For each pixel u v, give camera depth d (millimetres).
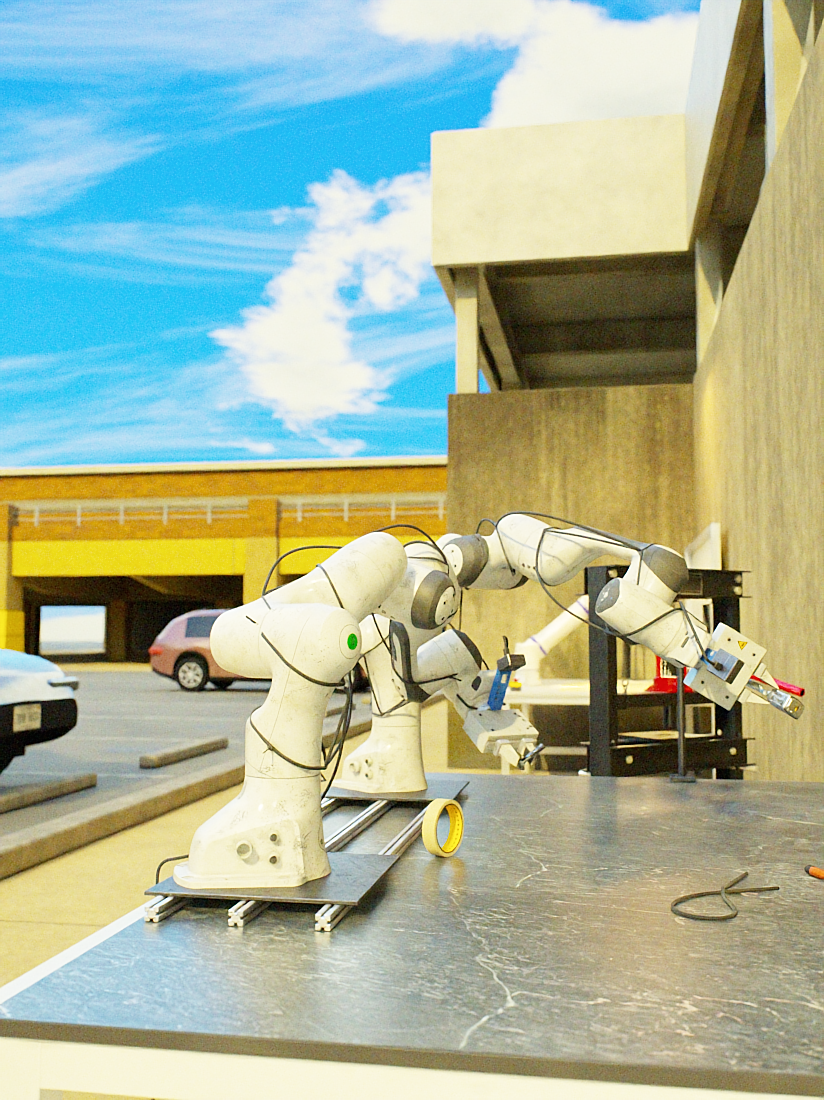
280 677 1499
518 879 1616
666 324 13772
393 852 1729
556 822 2109
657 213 8704
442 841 1913
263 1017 1031
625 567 3164
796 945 1274
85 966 1188
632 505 8588
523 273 11067
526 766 8207
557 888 1559
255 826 1482
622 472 8622
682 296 12884
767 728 4865
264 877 1468
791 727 4241
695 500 8470
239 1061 993
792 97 4648
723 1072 909
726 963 1204
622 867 1701
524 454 8772
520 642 8660
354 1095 972
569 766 8517
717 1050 951
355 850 1831
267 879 1456
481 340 12224
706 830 2025
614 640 3138
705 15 6942
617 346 13860
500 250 8908
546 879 1617
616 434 8654
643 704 3174
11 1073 1031
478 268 9413
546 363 16082
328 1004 1068
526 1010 1052
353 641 1498
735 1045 963
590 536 2009
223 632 1575
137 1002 1072
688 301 13077
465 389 9196
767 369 4746
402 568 1737
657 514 8548
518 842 1905
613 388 8687
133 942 1281
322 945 1271
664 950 1253
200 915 1405
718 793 2500
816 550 3706
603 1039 977
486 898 1499
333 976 1155
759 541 5048
